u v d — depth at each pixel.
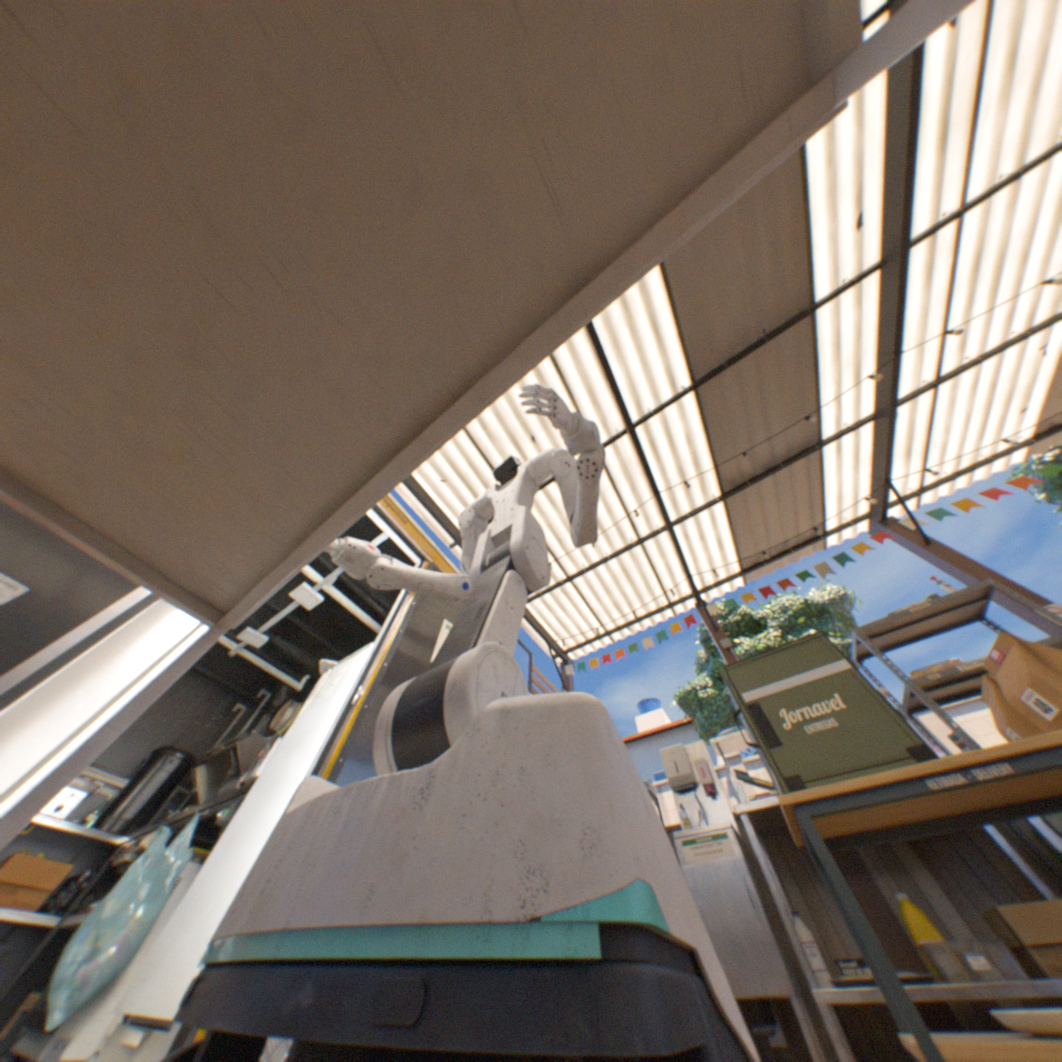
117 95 0.346
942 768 0.741
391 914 0.181
